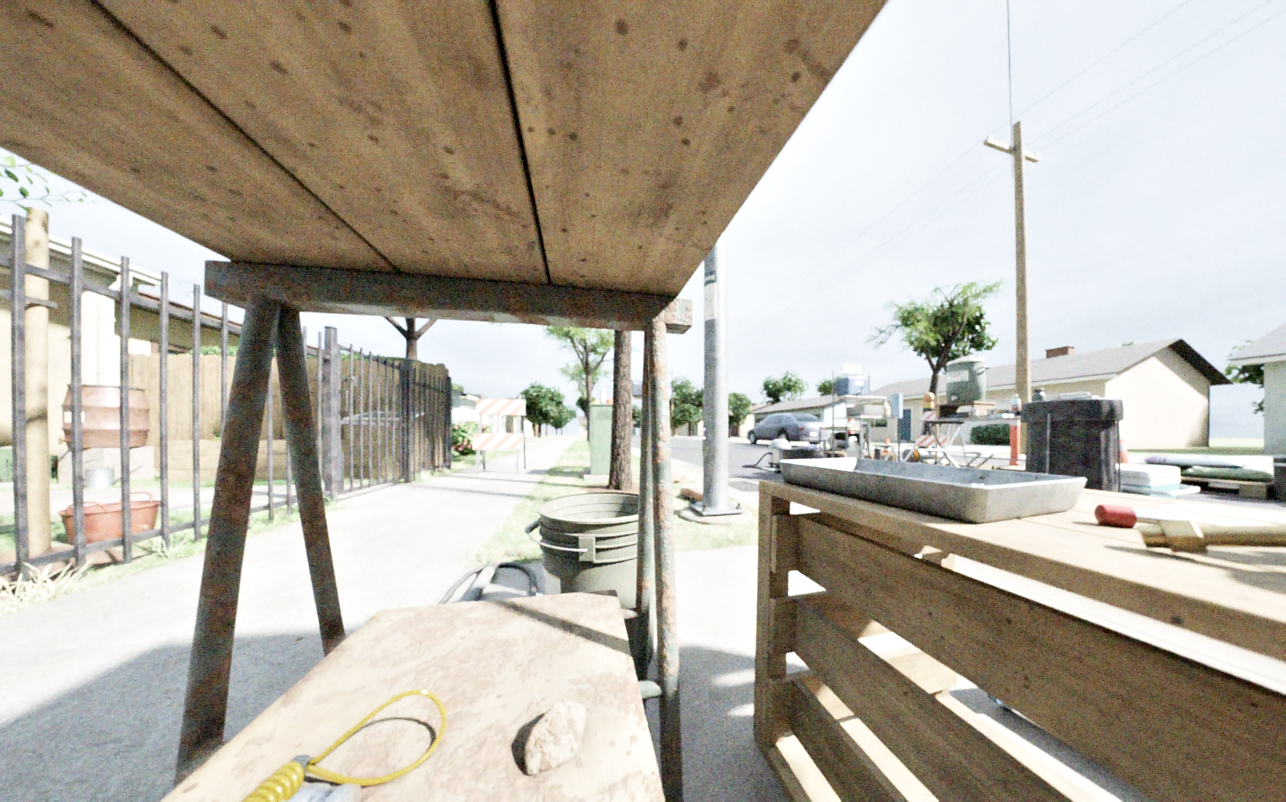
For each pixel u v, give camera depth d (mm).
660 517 367
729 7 124
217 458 3207
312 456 367
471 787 220
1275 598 135
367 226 261
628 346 2961
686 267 338
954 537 240
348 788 193
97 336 3357
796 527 484
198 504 1378
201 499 2334
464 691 306
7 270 3253
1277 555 184
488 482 3336
